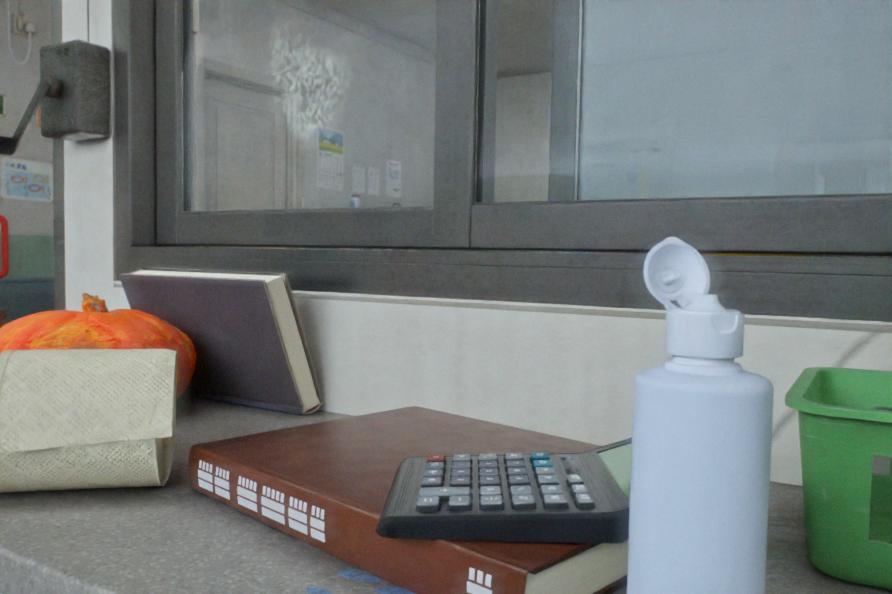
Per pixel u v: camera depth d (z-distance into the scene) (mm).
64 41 984
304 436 542
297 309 796
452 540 350
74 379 485
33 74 3683
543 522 346
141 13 932
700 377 269
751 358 565
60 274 1010
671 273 311
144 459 488
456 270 695
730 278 571
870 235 527
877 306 522
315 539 413
